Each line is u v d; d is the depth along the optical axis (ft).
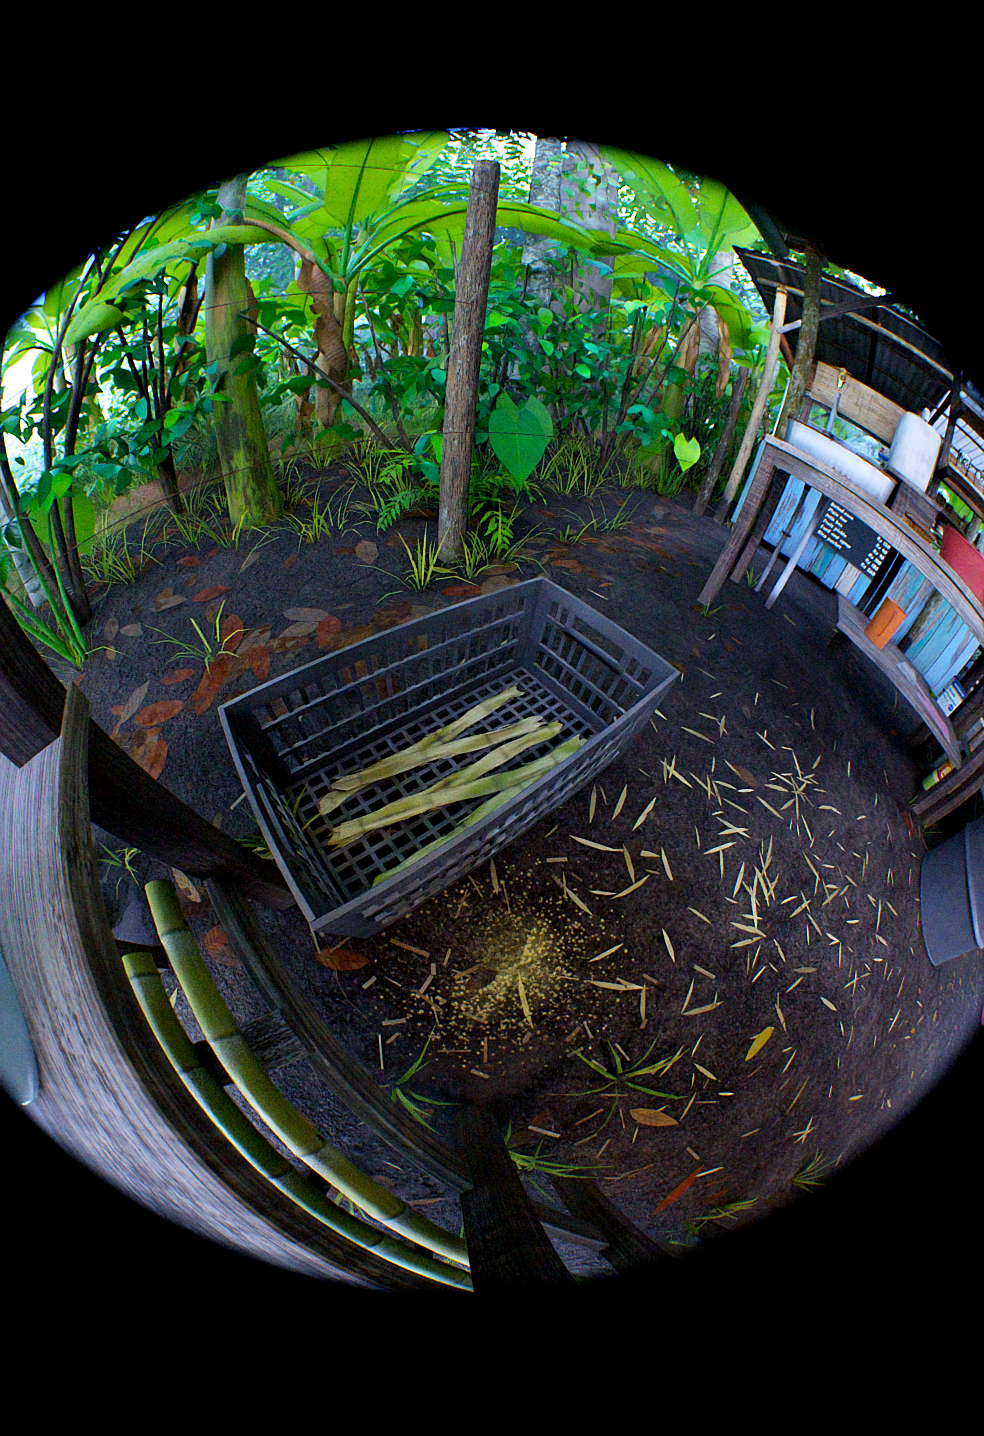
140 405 1.271
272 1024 0.600
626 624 3.126
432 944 1.431
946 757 2.465
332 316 1.956
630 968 1.358
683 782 2.077
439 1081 0.975
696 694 2.614
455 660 2.065
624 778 2.078
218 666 2.423
